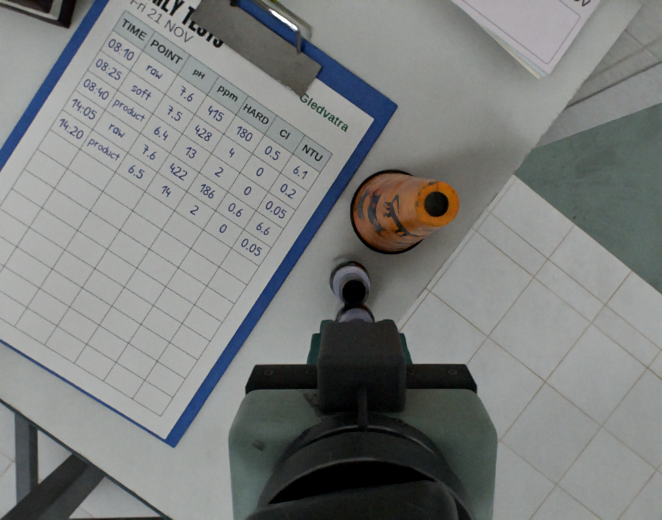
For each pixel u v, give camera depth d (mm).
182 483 370
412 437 148
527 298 1276
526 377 1288
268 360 368
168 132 351
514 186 1257
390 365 161
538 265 1272
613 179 1267
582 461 1307
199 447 369
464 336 1274
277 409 168
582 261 1276
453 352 1276
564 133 631
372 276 368
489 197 368
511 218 1262
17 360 360
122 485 369
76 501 512
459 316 1271
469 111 364
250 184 355
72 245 353
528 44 341
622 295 1286
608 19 364
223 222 356
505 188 1257
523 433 1296
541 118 366
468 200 367
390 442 135
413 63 360
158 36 347
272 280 361
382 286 368
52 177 349
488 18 339
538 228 1266
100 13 345
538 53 342
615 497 1317
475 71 362
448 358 1276
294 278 365
